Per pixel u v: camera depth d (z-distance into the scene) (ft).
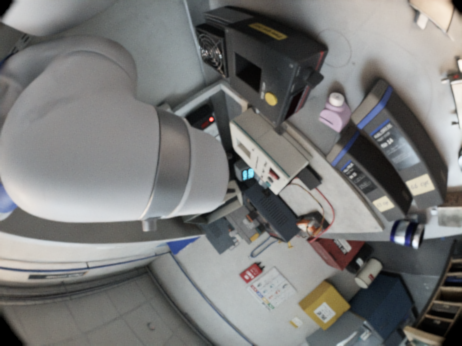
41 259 1.224
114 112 0.191
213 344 4.963
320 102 0.829
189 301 6.177
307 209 1.914
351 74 0.542
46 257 1.326
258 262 6.733
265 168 1.353
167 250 7.179
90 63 0.164
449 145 0.239
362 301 4.441
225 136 2.658
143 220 0.301
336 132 0.866
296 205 2.172
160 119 0.263
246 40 0.594
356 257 5.440
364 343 3.046
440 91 0.197
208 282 6.531
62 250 1.621
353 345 3.477
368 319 3.194
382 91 0.382
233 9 0.703
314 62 0.550
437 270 1.610
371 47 0.369
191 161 0.295
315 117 0.947
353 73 0.529
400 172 0.427
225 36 0.675
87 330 1.702
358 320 3.562
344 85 0.616
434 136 0.305
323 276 6.081
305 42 0.544
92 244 0.804
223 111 2.114
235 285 6.401
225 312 5.881
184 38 1.056
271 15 0.625
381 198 0.588
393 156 0.430
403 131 0.345
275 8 0.569
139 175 0.217
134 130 0.211
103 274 3.823
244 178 2.435
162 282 6.587
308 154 1.182
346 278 5.814
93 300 2.858
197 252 7.110
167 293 6.195
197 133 0.407
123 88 0.234
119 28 0.663
